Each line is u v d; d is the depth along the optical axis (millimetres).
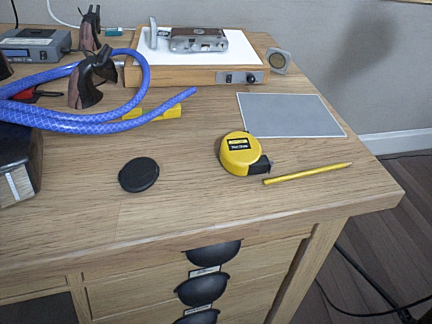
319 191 350
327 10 917
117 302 393
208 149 389
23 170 269
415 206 1162
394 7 987
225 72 530
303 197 339
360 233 1018
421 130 1433
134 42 572
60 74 486
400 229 1055
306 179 365
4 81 466
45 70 513
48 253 247
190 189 327
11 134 293
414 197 1205
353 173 386
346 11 940
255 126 447
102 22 744
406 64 1156
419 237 1036
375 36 1032
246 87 558
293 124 466
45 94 450
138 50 545
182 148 384
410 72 1189
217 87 543
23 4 673
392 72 1158
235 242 373
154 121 427
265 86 572
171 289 416
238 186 340
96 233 268
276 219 313
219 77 532
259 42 798
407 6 1001
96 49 612
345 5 926
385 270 911
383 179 384
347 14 947
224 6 814
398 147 1439
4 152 271
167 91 506
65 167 331
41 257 244
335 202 339
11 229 261
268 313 607
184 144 392
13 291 319
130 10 748
